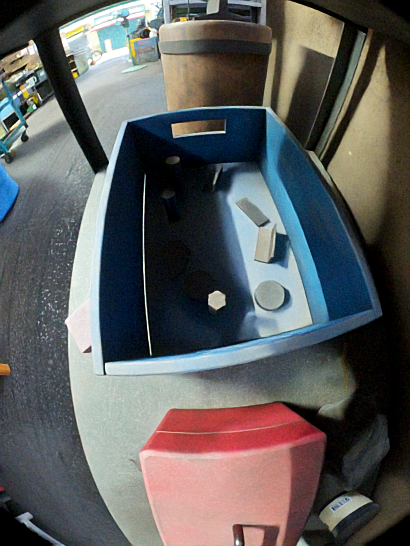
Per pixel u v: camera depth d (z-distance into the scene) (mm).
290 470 111
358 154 352
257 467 116
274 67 563
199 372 286
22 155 965
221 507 94
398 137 208
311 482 100
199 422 203
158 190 404
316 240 265
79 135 343
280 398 266
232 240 356
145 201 393
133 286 272
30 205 711
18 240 634
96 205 410
